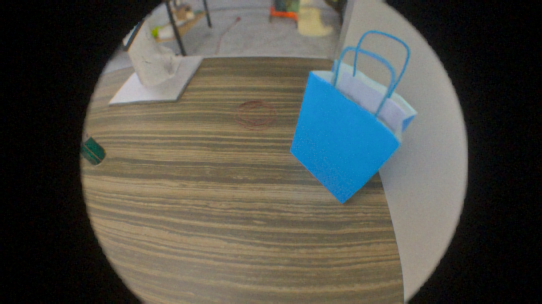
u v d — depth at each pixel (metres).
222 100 0.568
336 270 0.304
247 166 0.428
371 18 0.418
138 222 0.349
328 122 0.288
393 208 0.350
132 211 0.362
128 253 0.311
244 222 0.355
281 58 0.724
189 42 2.496
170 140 0.476
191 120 0.518
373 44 0.428
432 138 0.251
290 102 0.560
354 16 0.529
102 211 0.357
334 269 0.305
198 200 0.380
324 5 3.782
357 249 0.323
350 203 0.375
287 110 0.539
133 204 0.371
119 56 2.507
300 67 0.682
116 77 0.703
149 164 0.432
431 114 0.252
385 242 0.328
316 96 0.287
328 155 0.329
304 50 2.246
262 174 0.416
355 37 0.539
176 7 2.284
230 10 3.484
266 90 0.596
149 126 0.509
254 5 3.690
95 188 0.390
